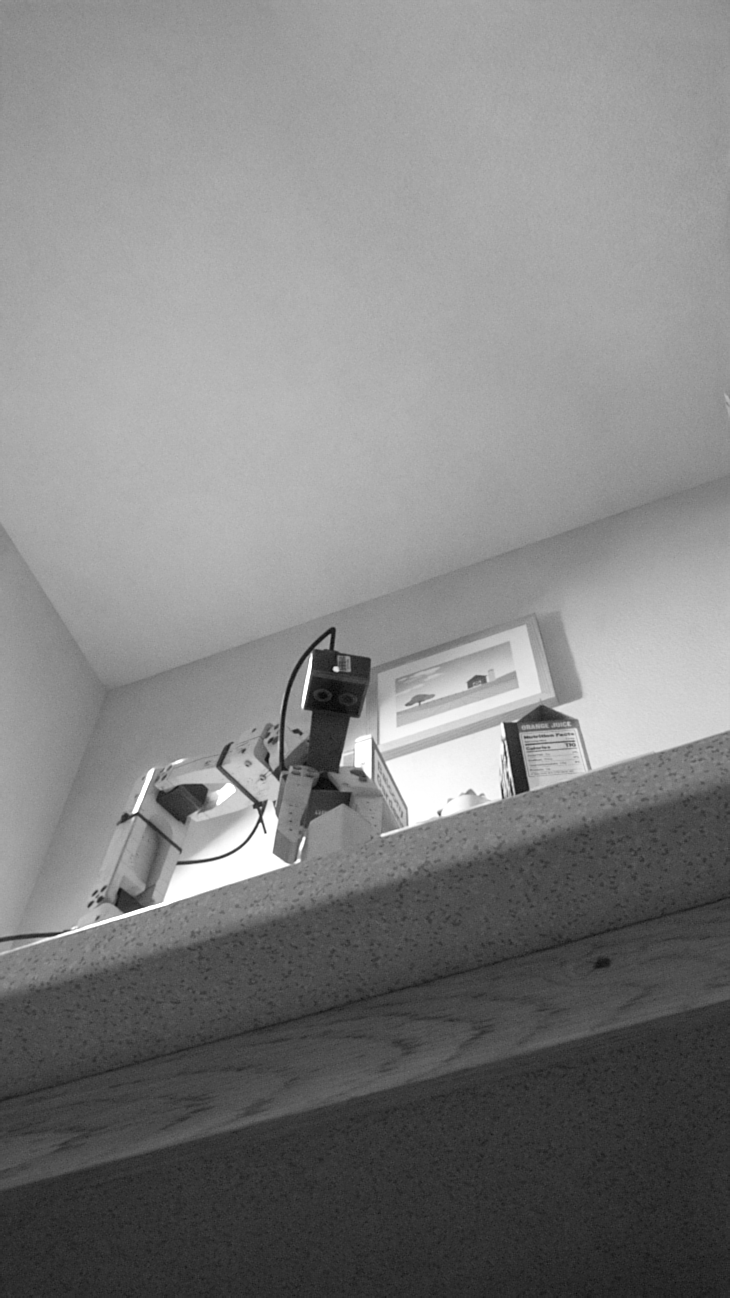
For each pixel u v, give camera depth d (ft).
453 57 5.946
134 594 7.558
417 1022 1.927
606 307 6.610
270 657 7.440
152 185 6.259
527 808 1.896
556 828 1.835
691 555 6.518
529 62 5.960
